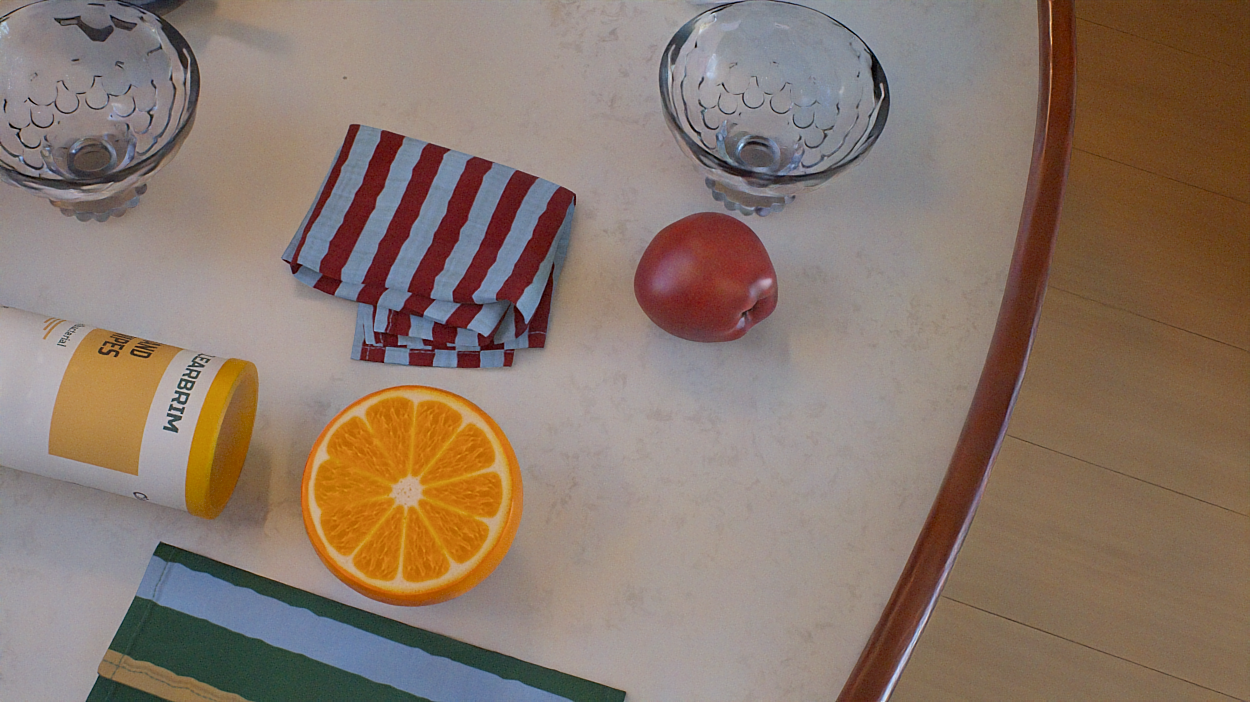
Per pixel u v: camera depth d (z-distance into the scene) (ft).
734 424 3.102
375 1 3.540
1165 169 6.581
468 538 2.713
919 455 3.103
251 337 3.107
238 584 2.831
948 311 3.269
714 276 3.015
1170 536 5.768
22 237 3.174
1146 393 6.051
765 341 3.199
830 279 3.283
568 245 3.271
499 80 3.462
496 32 3.526
